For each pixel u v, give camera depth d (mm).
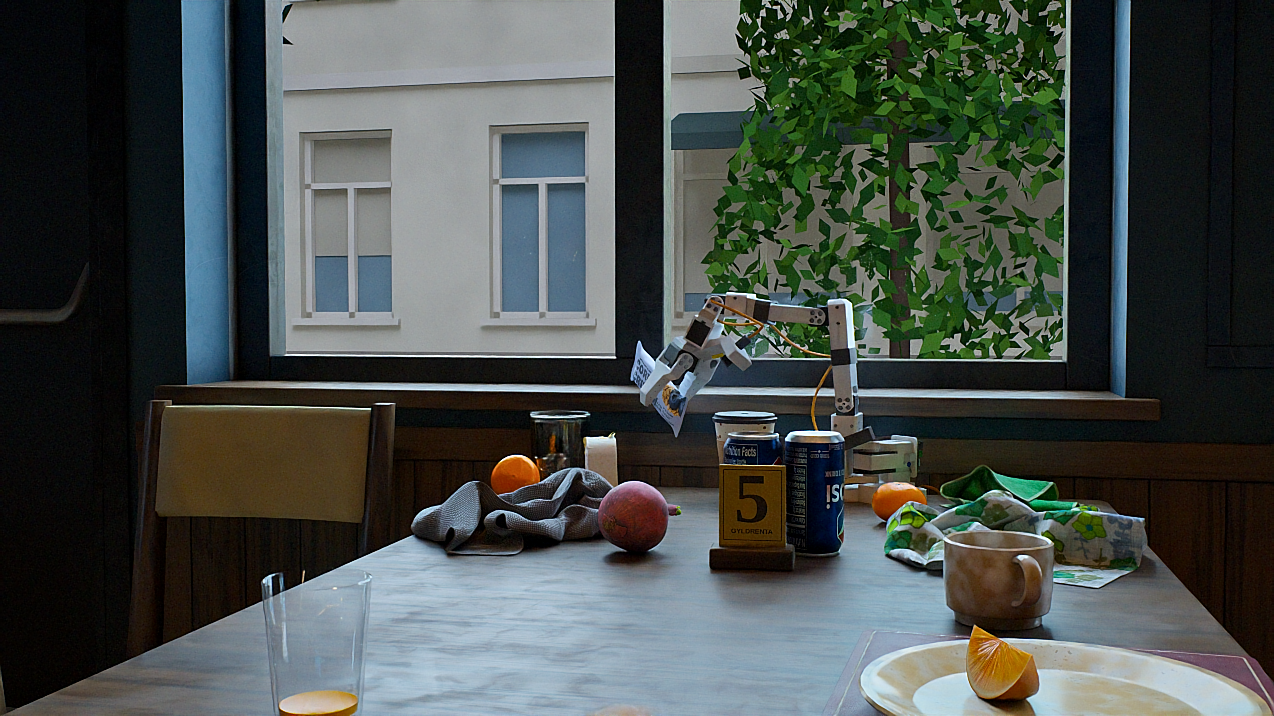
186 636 952
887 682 768
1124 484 1679
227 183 2101
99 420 2022
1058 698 761
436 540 1333
